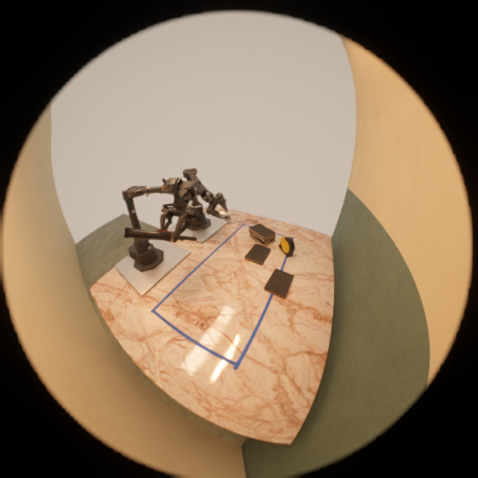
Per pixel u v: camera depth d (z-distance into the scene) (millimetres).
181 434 255
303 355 403
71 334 329
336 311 594
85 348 377
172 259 804
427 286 96
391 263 270
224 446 254
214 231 1058
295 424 182
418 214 153
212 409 253
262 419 220
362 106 378
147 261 733
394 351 120
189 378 339
